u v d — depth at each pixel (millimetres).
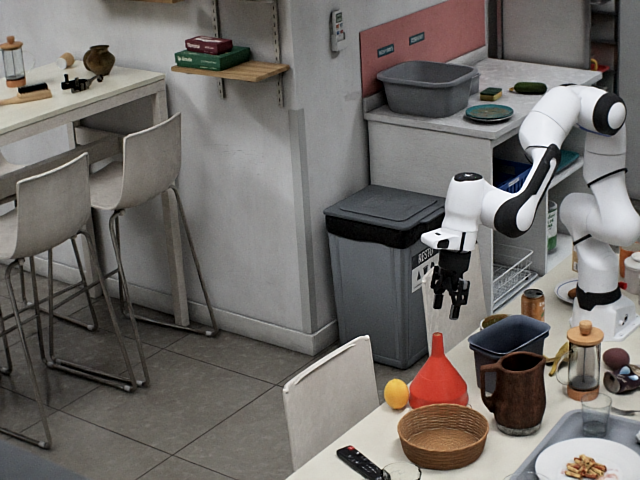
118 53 5047
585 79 5237
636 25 6037
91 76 4896
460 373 3193
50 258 4816
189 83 4858
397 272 4608
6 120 4365
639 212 6191
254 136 4744
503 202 2887
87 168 4334
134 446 4352
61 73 4982
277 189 4764
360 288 4751
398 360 4771
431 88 4741
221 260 5085
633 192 6363
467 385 3131
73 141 5304
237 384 4748
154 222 5258
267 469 4168
